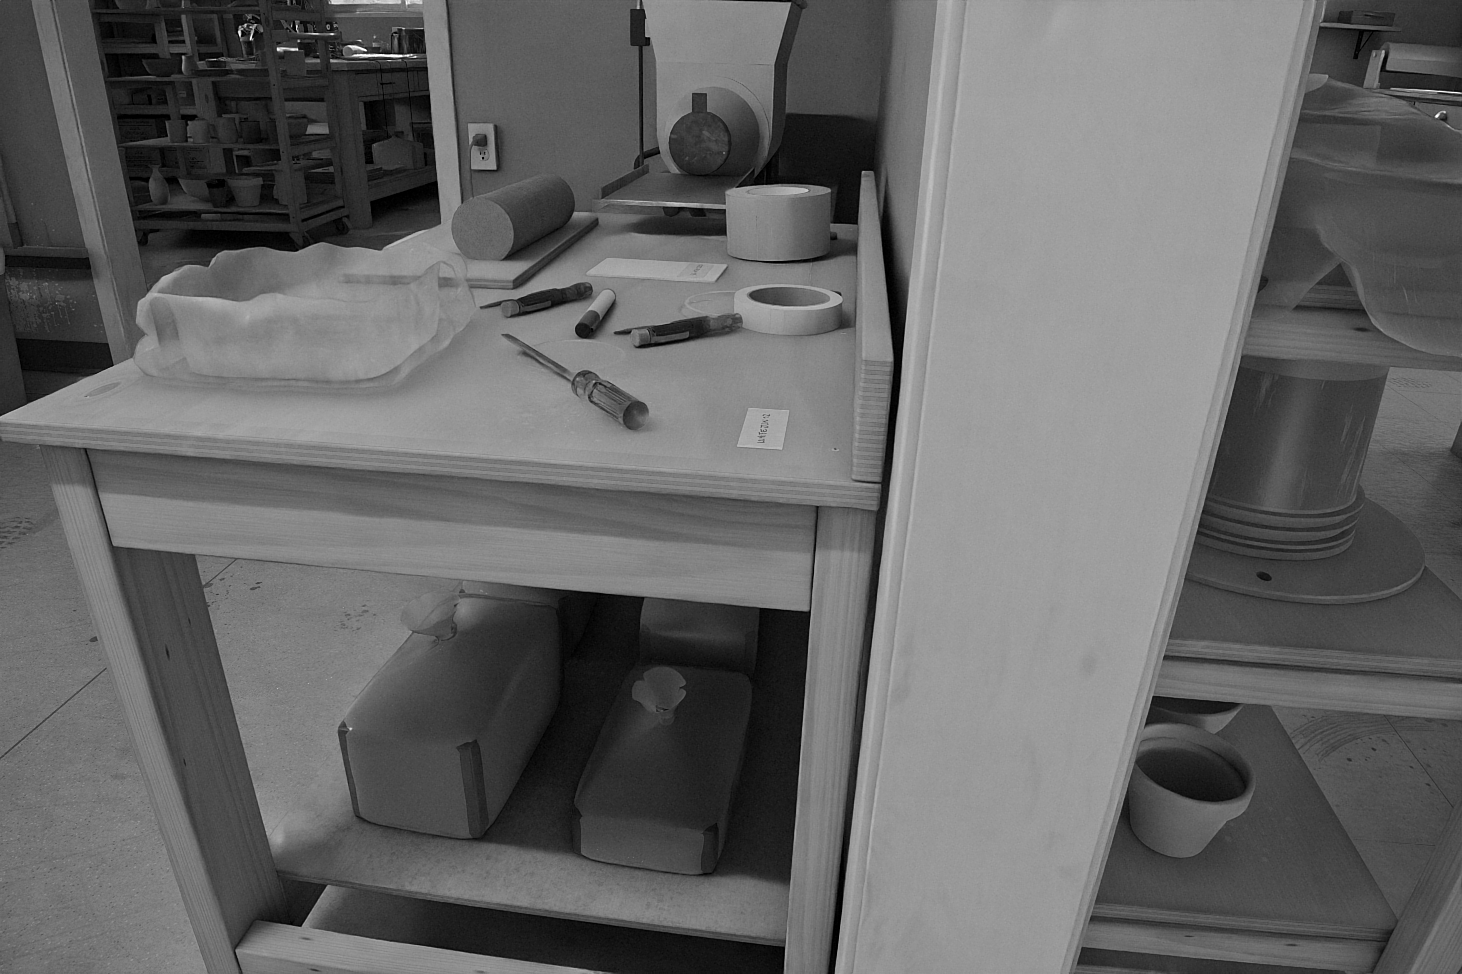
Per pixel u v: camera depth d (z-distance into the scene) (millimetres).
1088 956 859
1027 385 491
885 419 563
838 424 671
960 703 579
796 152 2350
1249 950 781
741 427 661
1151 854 839
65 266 2661
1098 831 608
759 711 1225
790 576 635
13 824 1209
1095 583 534
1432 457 2518
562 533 644
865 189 1217
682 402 704
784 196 1143
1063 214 454
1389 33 5642
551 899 944
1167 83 424
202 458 657
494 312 926
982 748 592
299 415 663
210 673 832
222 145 4391
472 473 614
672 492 601
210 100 4958
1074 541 525
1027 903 642
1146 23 415
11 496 2089
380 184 5325
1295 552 765
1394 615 707
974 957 670
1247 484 762
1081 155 442
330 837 1008
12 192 2658
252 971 899
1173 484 504
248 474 657
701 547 635
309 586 1779
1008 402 497
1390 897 1157
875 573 905
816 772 700
